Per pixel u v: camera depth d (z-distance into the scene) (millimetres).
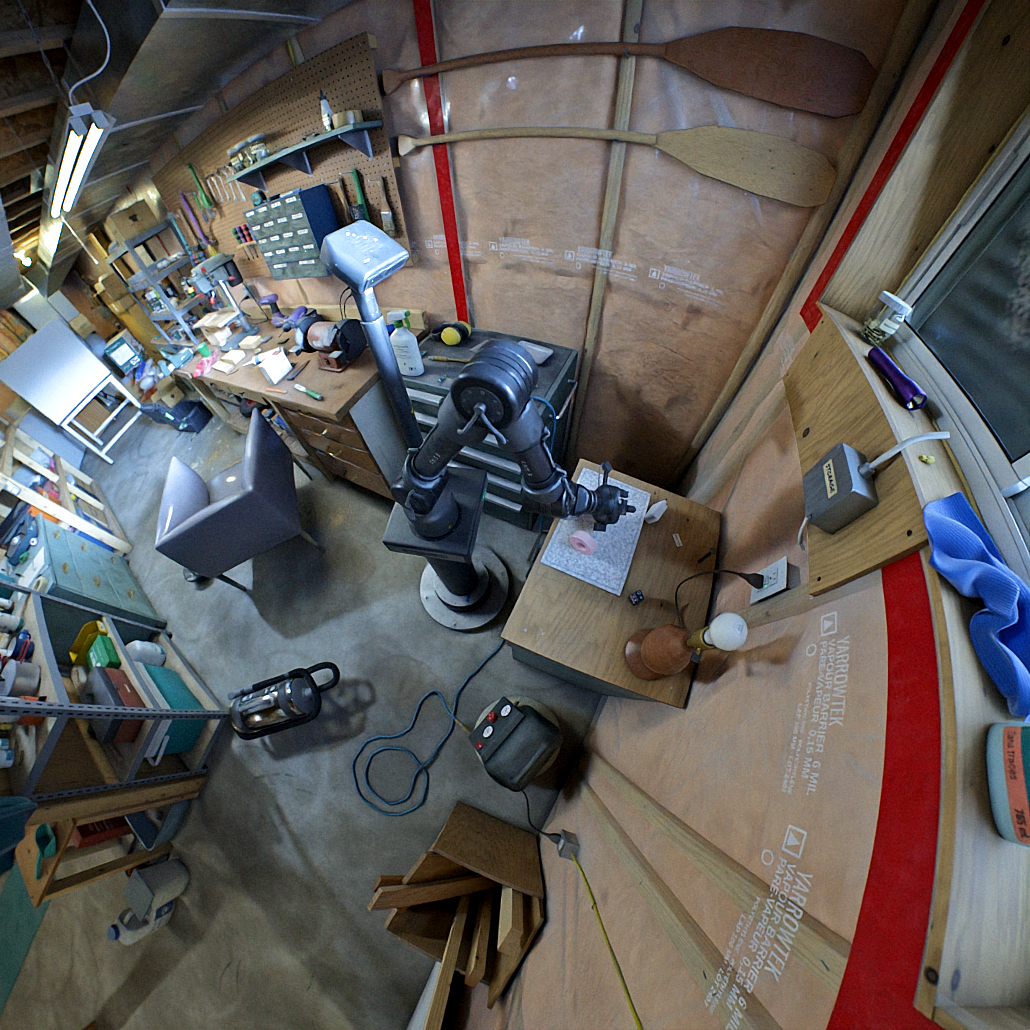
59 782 481
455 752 1294
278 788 1156
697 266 763
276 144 739
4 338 2023
